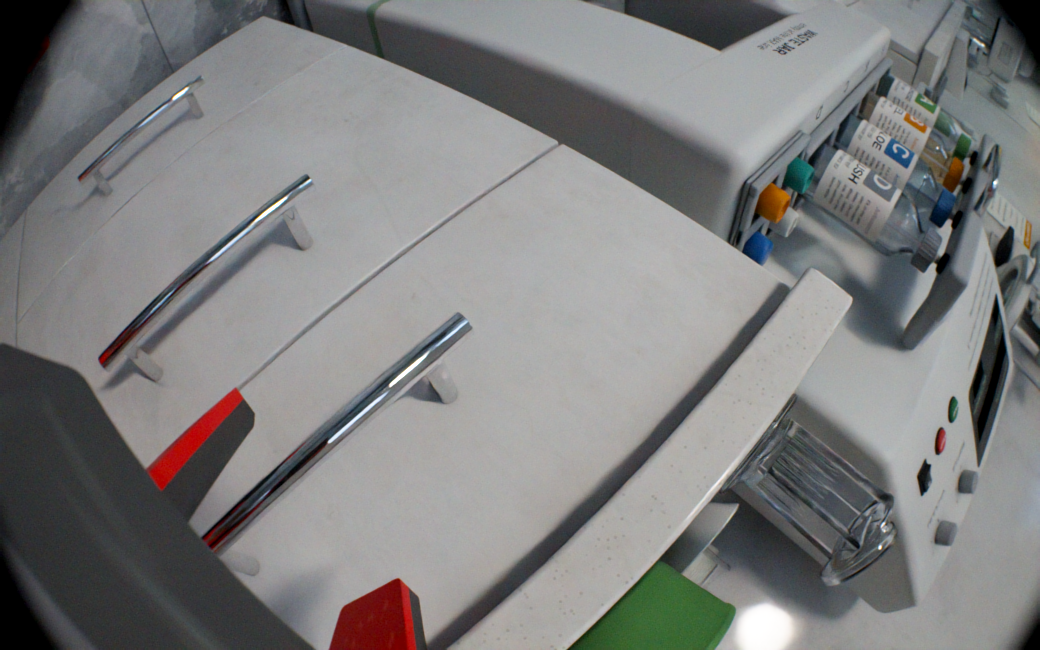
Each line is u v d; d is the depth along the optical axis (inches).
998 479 24.47
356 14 20.10
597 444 8.95
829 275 17.87
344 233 12.06
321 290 11.20
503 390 9.62
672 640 9.73
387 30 19.31
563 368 9.75
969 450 17.69
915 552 15.41
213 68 19.70
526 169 12.65
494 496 8.61
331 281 11.31
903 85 17.45
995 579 20.90
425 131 13.91
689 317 10.11
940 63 23.08
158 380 10.34
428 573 7.97
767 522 26.13
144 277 12.26
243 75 18.30
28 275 13.75
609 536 7.36
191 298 11.56
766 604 23.72
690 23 21.70
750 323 9.93
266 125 15.41
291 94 16.36
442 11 17.67
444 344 8.24
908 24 24.08
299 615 7.59
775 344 8.76
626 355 9.79
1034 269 19.83
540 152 12.99
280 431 9.47
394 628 3.85
